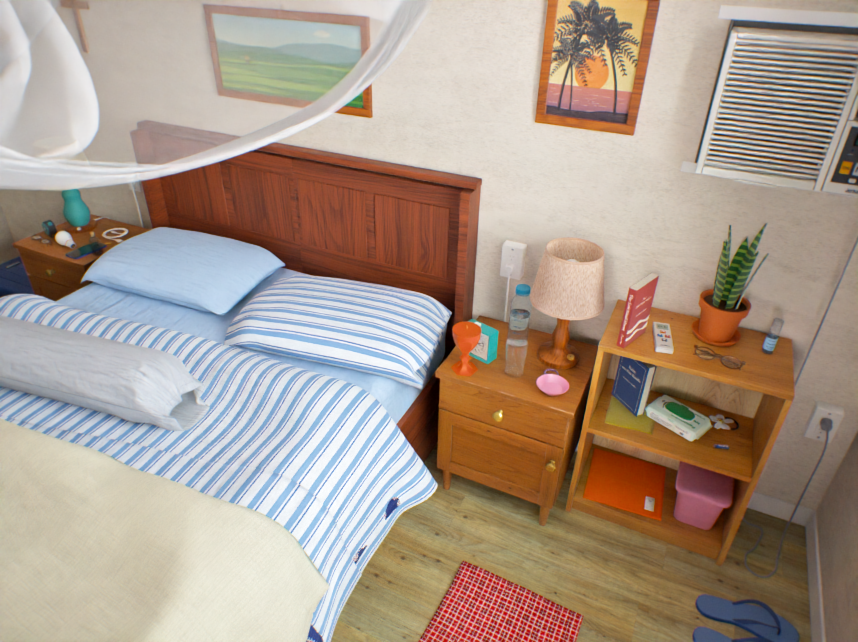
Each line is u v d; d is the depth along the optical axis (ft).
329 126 7.311
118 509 4.553
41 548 4.463
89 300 7.656
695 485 6.554
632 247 6.407
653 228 6.217
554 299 5.995
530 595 6.239
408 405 6.910
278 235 8.305
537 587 6.358
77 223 9.177
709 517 6.556
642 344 5.972
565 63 5.803
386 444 5.697
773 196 5.603
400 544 6.774
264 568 4.351
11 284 10.021
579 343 6.951
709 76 5.370
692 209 5.965
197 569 4.156
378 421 5.729
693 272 6.255
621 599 6.260
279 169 7.778
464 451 6.912
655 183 5.999
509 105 6.256
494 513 7.155
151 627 3.919
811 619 6.081
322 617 4.762
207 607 4.083
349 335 6.436
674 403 6.595
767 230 5.762
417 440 7.278
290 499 4.808
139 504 4.575
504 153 6.524
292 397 5.683
